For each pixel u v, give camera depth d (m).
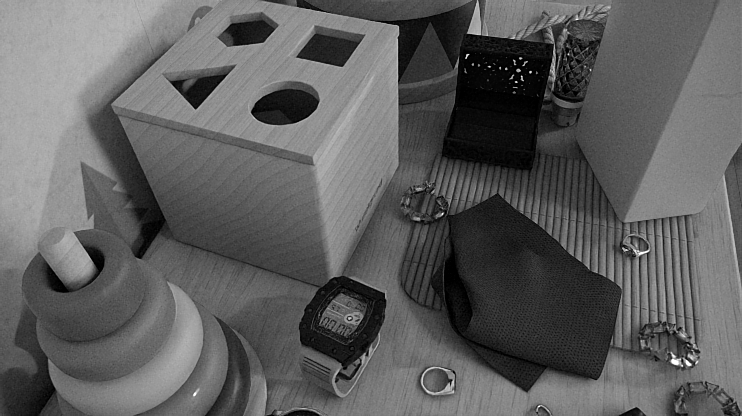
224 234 0.428
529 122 0.513
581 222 0.459
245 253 0.437
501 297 0.393
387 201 0.486
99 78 0.399
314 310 0.349
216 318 0.374
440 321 0.410
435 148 0.525
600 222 0.459
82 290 0.251
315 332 0.339
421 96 0.564
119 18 0.407
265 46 0.400
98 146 0.410
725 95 0.367
